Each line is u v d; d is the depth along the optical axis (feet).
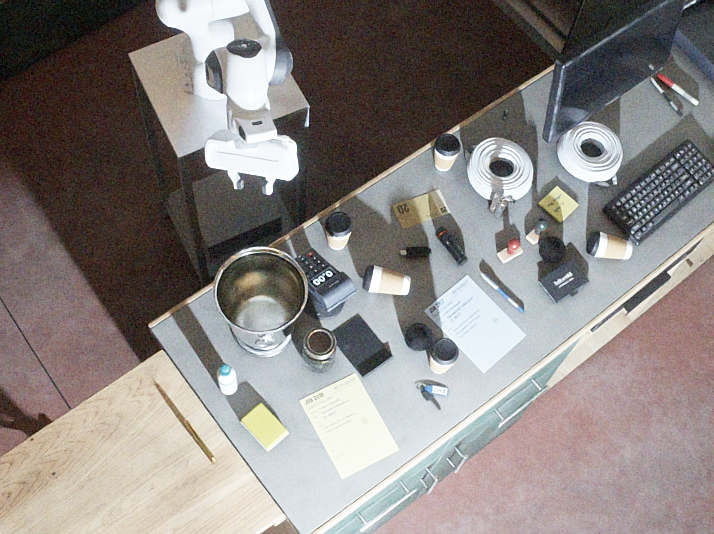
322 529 7.058
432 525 10.085
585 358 10.600
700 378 10.948
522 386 7.986
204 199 10.634
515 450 10.480
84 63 12.309
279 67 6.574
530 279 8.013
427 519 10.109
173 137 8.286
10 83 12.125
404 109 12.263
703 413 10.767
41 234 11.245
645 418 10.709
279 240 8.032
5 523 6.908
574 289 7.941
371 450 7.329
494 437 9.989
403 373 7.608
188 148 8.247
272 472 7.216
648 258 8.162
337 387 7.526
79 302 10.914
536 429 10.594
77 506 7.006
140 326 10.838
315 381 7.540
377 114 12.207
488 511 10.178
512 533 10.088
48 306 10.869
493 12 13.033
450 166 8.329
